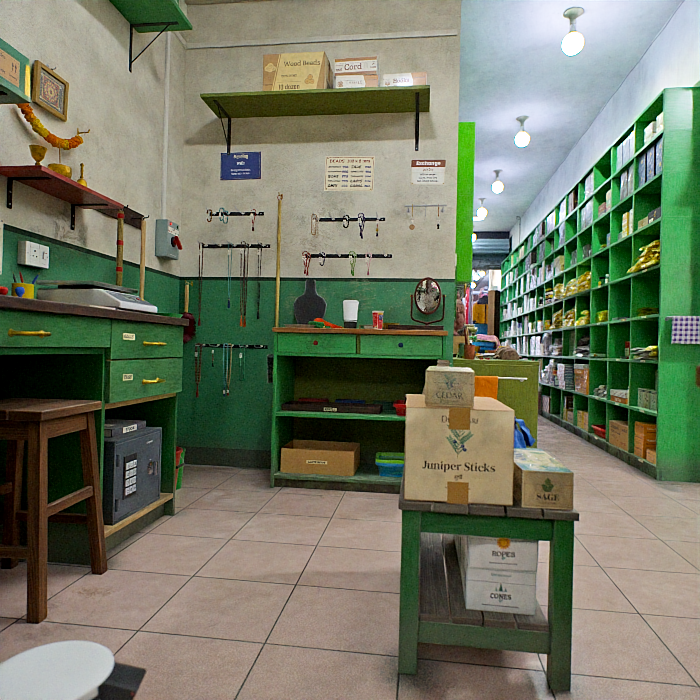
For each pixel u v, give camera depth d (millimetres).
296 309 3169
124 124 2714
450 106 3161
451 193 3155
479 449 1227
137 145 2841
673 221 3228
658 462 3224
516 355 3135
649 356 3456
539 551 2027
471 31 3948
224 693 1157
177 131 3295
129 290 2156
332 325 3066
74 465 1810
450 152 3158
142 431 2136
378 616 1505
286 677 1218
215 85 3352
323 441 3151
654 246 3379
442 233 3159
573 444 4427
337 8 3256
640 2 3576
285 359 3024
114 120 2626
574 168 6012
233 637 1379
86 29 2395
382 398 3185
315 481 2837
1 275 1945
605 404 4533
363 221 3221
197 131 3364
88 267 2450
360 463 3169
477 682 1217
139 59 2841
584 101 4999
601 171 4557
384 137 3210
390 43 3211
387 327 3084
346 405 3079
